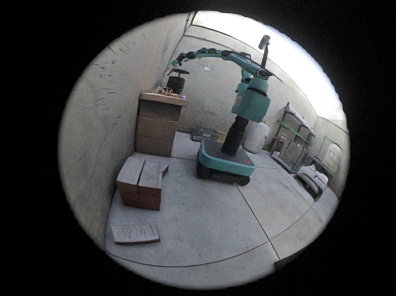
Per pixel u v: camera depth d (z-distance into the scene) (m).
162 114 0.935
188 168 1.096
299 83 3.093
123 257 0.195
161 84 1.521
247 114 0.818
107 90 0.281
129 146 0.832
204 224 0.586
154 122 0.951
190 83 1.625
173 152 1.289
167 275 0.202
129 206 0.517
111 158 0.492
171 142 1.089
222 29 1.689
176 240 0.436
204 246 0.438
